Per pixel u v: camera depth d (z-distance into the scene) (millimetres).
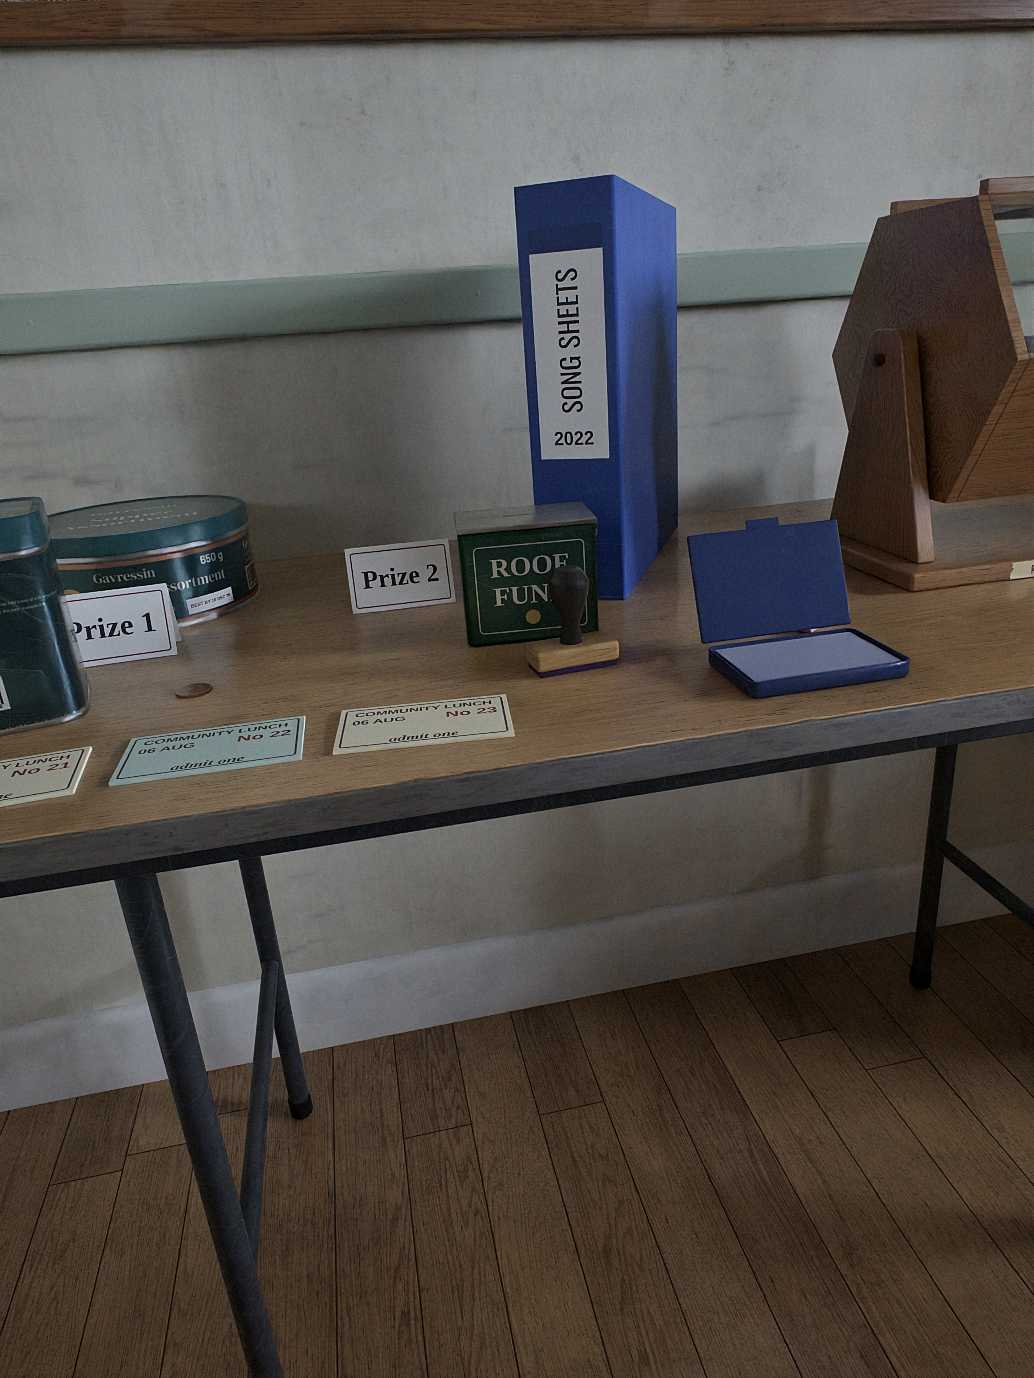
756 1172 1048
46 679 584
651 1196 1029
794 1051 1215
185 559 773
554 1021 1298
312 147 912
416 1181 1068
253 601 851
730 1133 1101
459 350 1007
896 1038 1225
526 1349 884
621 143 967
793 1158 1062
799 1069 1186
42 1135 1169
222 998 1222
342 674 648
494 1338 896
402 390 1010
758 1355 865
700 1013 1293
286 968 1241
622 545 755
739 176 1002
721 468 1116
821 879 1368
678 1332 889
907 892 1397
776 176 1010
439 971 1274
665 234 854
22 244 892
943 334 725
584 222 671
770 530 626
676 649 649
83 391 947
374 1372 874
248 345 963
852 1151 1066
